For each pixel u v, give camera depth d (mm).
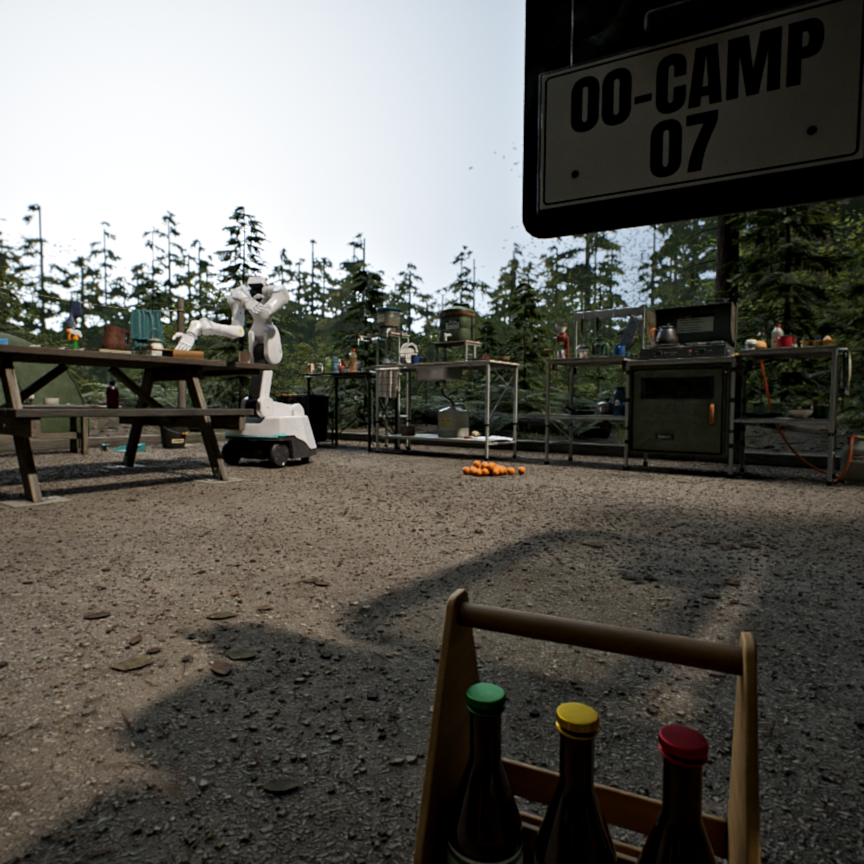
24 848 602
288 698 904
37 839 614
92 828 629
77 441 5824
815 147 536
